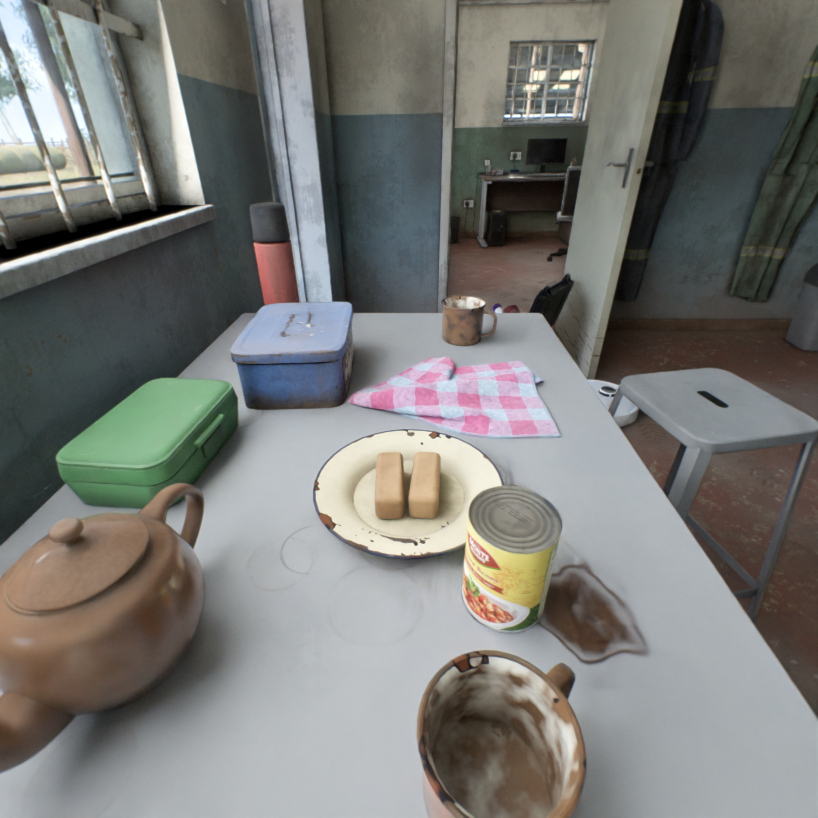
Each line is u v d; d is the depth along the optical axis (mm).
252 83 1329
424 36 2265
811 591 1267
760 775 299
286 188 2234
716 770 301
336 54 2316
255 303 1367
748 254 2691
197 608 346
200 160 1023
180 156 998
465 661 288
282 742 319
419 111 2429
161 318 875
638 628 389
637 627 390
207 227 1059
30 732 275
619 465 583
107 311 725
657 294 2888
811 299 2614
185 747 317
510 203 5541
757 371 2454
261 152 1408
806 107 2256
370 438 603
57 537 294
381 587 428
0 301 541
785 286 2831
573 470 575
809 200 2502
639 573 438
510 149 5393
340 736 321
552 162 5246
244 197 1277
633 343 2810
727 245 2719
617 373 2456
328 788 296
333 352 668
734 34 2215
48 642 276
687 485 841
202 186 1033
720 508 1555
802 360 2566
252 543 478
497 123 5262
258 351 669
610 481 556
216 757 311
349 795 292
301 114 2081
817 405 2137
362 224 2738
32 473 587
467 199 5693
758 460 1781
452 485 547
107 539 316
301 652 375
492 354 889
